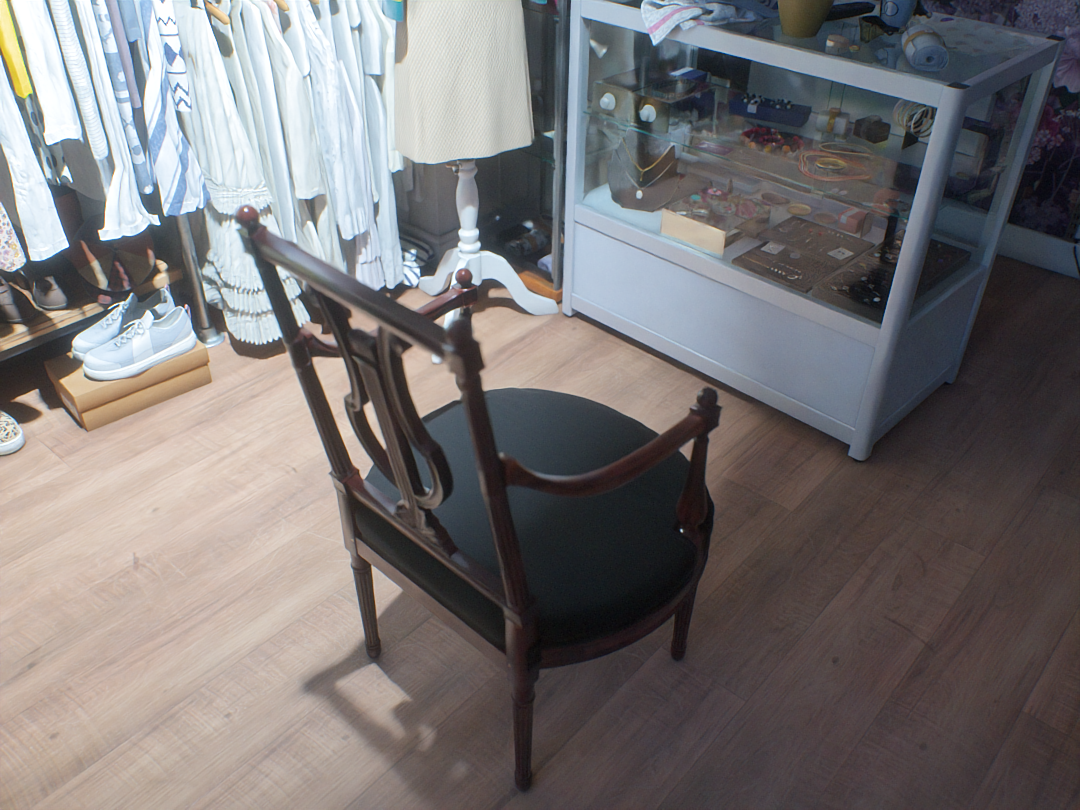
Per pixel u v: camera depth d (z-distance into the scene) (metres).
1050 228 3.056
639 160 2.538
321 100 2.405
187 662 1.791
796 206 2.588
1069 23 2.770
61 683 1.749
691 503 1.443
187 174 2.181
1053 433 2.395
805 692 1.751
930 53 1.816
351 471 1.520
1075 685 1.770
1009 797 1.584
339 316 1.178
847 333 2.153
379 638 1.789
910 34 1.896
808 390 2.306
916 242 1.940
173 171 2.143
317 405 1.410
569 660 1.423
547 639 1.383
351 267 2.749
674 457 1.637
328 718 1.695
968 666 1.803
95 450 2.299
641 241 2.484
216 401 2.467
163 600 1.915
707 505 1.557
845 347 2.178
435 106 2.299
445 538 1.374
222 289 2.570
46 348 2.632
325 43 2.305
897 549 2.054
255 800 1.566
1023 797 1.585
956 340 2.434
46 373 2.562
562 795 1.579
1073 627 1.883
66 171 2.001
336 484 1.540
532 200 3.273
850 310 2.149
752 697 1.740
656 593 1.428
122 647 1.818
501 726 1.685
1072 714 1.718
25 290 2.472
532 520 1.487
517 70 2.356
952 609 1.918
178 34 2.247
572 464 1.591
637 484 1.562
